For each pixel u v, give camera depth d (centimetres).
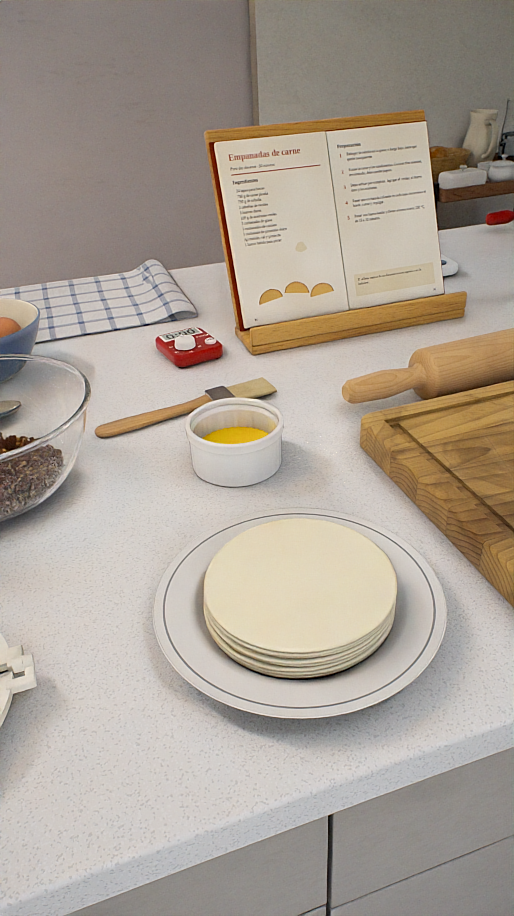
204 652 45.0
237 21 232.6
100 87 229.0
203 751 41.0
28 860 36.2
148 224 255.3
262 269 88.5
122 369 84.9
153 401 77.7
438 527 56.8
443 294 97.5
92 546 57.0
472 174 229.2
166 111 238.8
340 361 84.4
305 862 46.6
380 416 66.9
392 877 51.9
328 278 91.2
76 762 40.7
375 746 40.8
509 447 61.5
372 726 41.9
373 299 93.8
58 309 101.3
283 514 56.4
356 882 50.4
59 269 252.9
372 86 248.4
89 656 47.3
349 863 48.7
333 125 90.0
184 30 228.9
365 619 44.2
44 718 43.3
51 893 35.3
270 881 46.3
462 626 48.3
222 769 40.0
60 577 54.0
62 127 231.0
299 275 90.0
